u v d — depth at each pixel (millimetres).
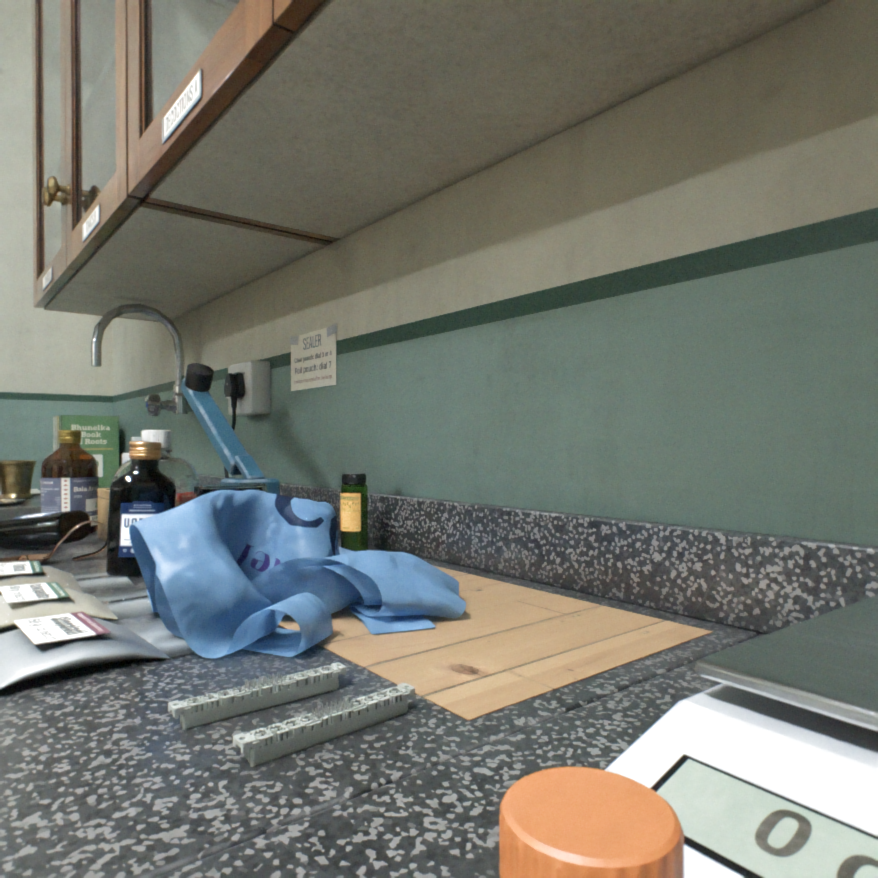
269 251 1023
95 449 1905
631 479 575
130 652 405
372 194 789
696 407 527
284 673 392
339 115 597
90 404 2062
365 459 917
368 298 909
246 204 820
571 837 118
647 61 515
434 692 359
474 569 706
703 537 501
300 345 1067
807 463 461
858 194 435
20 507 1399
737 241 500
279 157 685
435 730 314
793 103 467
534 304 664
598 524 579
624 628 480
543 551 630
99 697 357
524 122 612
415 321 823
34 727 319
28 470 1636
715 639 454
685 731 213
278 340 1136
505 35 481
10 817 243
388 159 691
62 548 861
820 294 454
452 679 379
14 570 606
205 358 1425
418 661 410
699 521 525
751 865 160
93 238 963
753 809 176
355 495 788
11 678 364
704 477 522
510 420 692
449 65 519
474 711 334
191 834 232
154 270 1132
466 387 747
